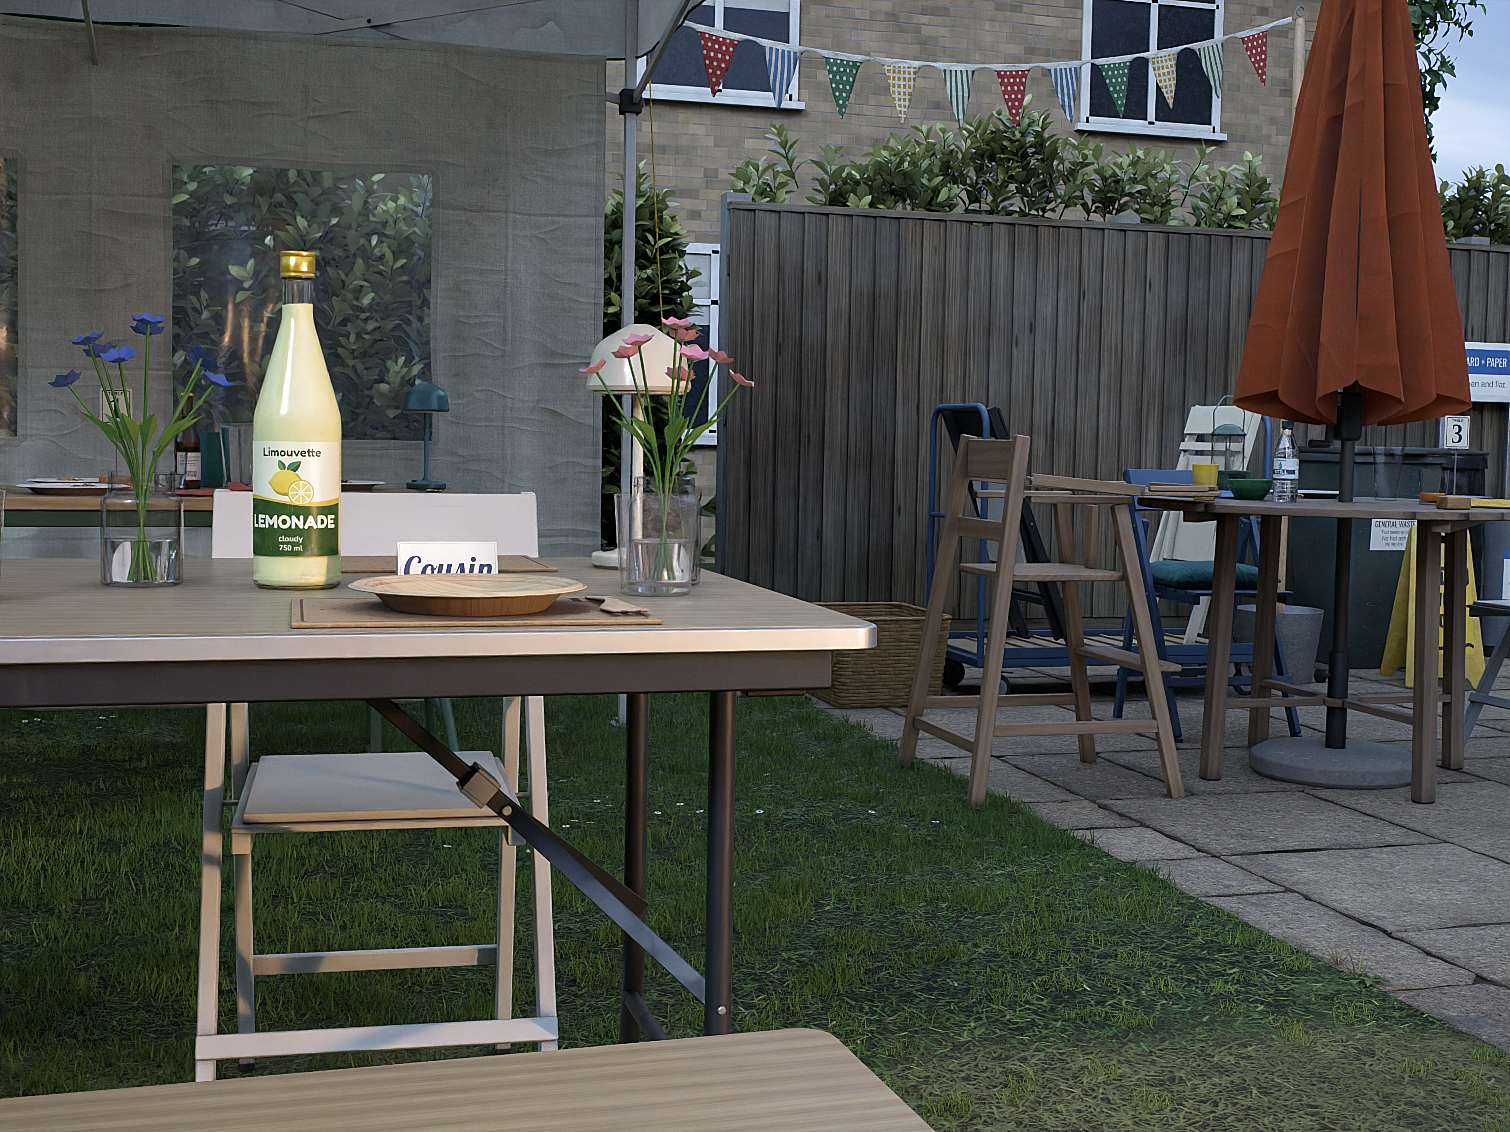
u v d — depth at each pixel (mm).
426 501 2322
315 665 1276
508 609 1365
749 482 6881
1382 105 4460
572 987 2796
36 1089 2318
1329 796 4437
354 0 4985
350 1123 1099
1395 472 6915
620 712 5303
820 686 1384
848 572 7010
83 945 2931
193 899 3272
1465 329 7732
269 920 3095
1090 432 7263
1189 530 6360
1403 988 2880
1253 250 7402
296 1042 2028
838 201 7615
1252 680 5094
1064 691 6228
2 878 3392
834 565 6998
